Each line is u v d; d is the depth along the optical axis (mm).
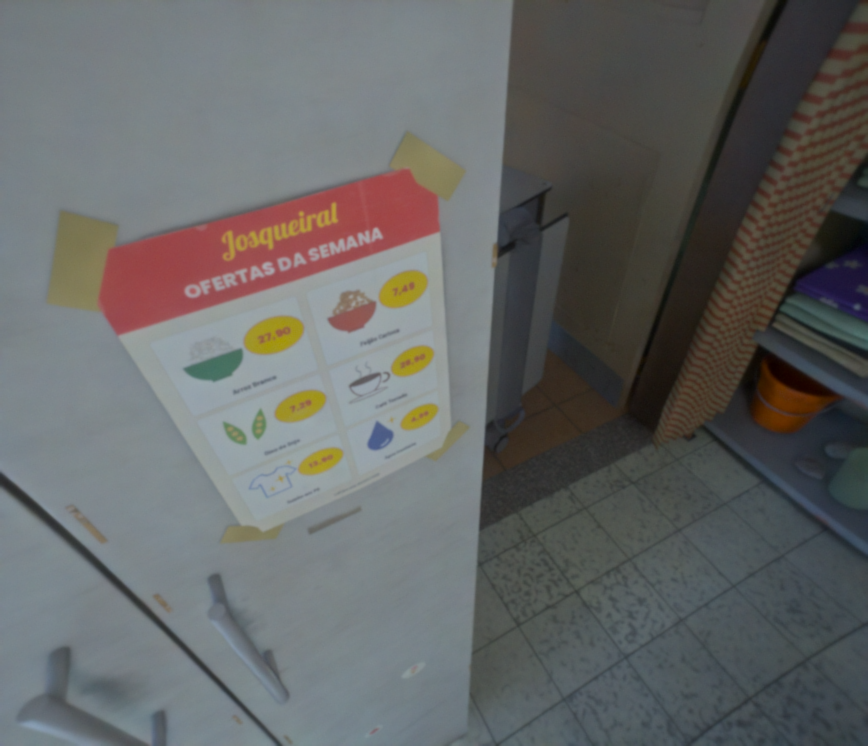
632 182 1519
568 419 1955
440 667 815
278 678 497
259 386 306
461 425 431
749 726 1288
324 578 481
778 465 1623
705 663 1373
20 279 219
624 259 1653
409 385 367
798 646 1405
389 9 220
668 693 1327
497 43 250
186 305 255
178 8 191
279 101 221
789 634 1424
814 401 1559
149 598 381
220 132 218
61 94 192
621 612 1463
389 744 946
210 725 553
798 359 1407
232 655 487
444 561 583
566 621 1449
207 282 252
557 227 1294
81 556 326
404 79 240
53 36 184
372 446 389
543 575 1539
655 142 1406
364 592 536
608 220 1652
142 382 271
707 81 1237
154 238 230
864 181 1205
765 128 1204
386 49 229
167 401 283
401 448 409
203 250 242
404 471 435
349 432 367
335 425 356
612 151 1541
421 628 675
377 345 329
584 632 1428
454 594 658
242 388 301
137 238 228
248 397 307
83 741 371
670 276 1703
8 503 280
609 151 1551
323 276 280
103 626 376
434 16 230
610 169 1572
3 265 214
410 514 484
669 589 1505
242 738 613
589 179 1660
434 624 688
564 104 1639
